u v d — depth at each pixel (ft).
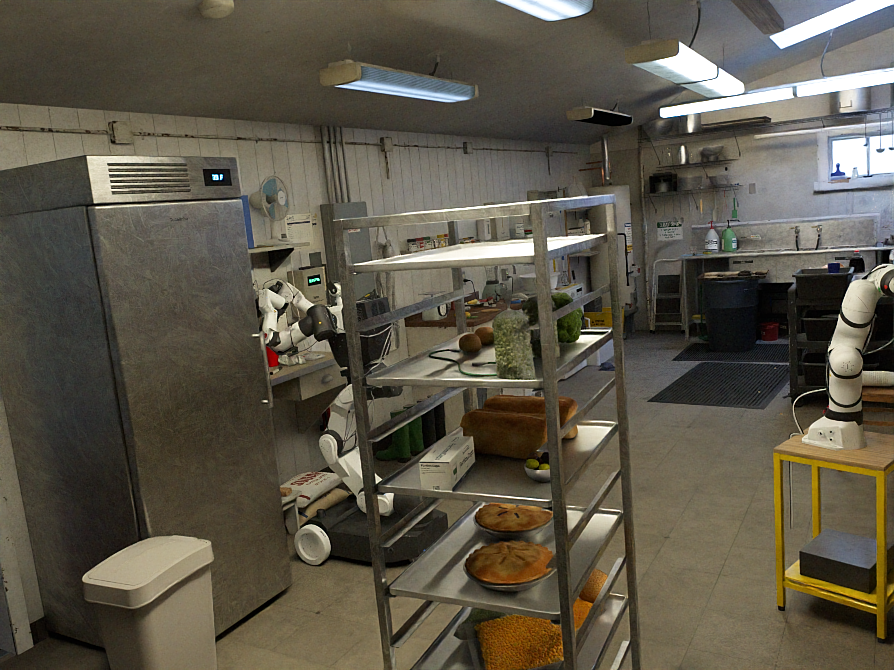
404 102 16.582
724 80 17.818
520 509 7.554
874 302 9.196
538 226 5.267
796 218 27.672
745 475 14.836
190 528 10.077
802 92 22.514
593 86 20.573
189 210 10.054
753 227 28.369
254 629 10.836
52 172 9.134
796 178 27.456
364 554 12.338
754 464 15.366
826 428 9.638
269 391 11.077
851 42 25.701
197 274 10.171
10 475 10.667
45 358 9.896
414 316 19.493
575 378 24.003
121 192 9.175
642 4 14.792
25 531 10.852
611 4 14.231
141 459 9.419
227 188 10.643
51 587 10.837
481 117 20.222
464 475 6.427
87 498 10.010
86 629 10.593
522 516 7.401
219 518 10.510
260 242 14.865
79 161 8.857
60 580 10.689
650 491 14.479
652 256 30.496
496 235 22.875
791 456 9.607
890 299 17.405
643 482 14.956
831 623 9.705
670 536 12.536
